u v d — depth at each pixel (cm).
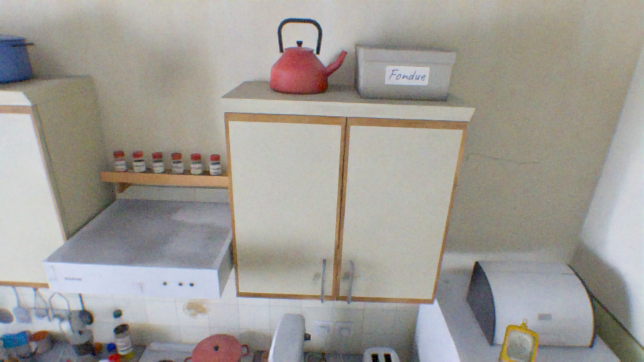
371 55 105.8
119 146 147.8
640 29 128.1
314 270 129.0
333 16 128.4
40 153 113.9
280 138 111.0
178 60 134.8
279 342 148.7
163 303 176.8
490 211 156.2
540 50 131.4
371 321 178.9
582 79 135.0
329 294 132.9
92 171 138.9
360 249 125.4
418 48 115.8
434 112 105.9
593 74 134.2
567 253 163.6
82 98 131.3
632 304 131.1
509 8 126.4
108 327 183.3
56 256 116.0
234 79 137.1
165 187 153.4
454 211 156.5
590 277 152.7
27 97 106.4
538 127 142.1
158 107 141.5
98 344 180.7
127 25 130.4
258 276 130.4
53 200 120.1
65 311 178.8
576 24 127.9
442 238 123.3
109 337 185.9
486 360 120.2
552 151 145.7
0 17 129.9
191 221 139.6
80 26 130.8
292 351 144.8
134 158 141.7
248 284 131.8
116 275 114.3
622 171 138.2
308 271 129.2
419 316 169.2
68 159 125.2
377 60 106.4
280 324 157.7
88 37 132.1
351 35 130.7
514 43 130.7
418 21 128.6
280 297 133.6
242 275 130.3
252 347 186.6
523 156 146.7
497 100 138.5
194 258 117.9
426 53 105.9
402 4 126.6
